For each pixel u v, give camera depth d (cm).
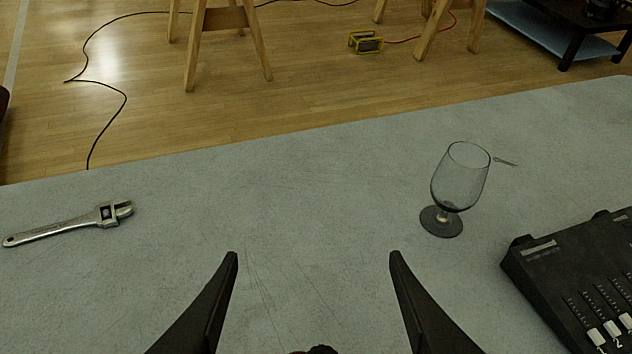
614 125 108.8
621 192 89.6
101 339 57.6
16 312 59.2
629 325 61.4
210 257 68.9
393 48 293.6
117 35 273.6
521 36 329.2
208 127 212.2
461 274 70.7
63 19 284.0
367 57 280.5
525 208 83.5
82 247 68.1
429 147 95.1
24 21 277.5
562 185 89.6
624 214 77.1
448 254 73.6
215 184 80.9
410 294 16.5
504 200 84.7
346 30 308.0
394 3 354.9
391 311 64.7
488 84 268.8
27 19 280.0
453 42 309.5
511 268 69.2
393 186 84.8
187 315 15.1
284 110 228.4
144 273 65.7
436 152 94.0
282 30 298.9
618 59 307.1
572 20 273.7
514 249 68.7
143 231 71.5
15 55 246.0
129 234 70.8
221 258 68.9
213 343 15.0
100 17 290.4
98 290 62.9
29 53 248.9
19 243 67.0
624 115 113.0
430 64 281.3
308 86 248.0
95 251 67.7
